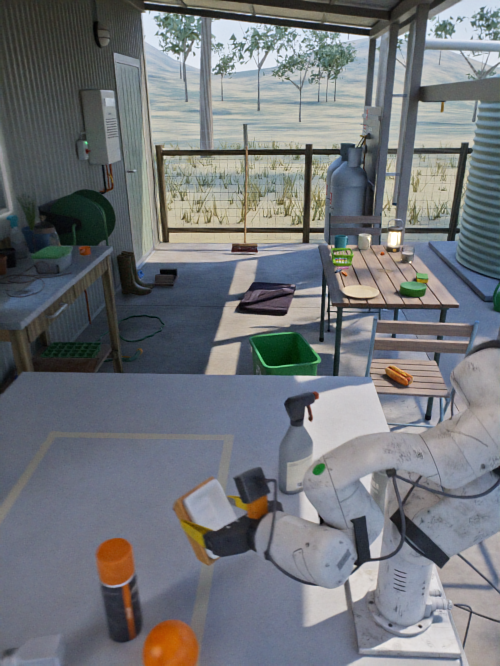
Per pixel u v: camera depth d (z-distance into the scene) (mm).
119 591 926
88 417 1689
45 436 1595
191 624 1014
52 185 3682
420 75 3835
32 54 3357
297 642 978
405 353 3810
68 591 1086
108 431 1615
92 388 1861
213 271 5716
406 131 3993
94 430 1621
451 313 4515
